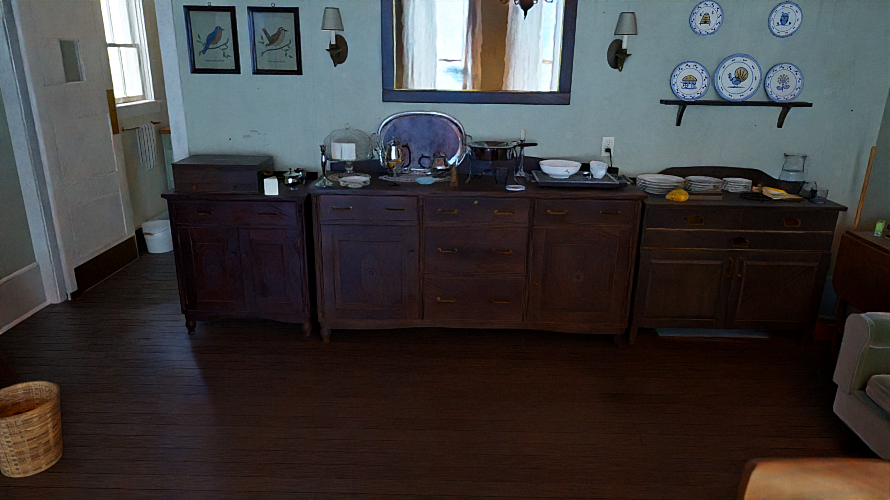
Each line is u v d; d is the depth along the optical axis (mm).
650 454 2549
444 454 2527
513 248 3266
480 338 3557
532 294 3347
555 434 2672
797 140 3584
